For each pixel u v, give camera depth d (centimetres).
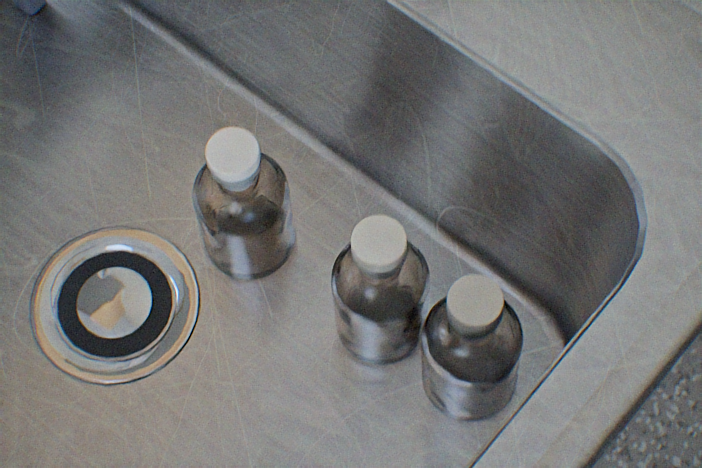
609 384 71.5
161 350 91.2
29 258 93.9
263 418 89.6
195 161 96.2
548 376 71.8
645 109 77.1
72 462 88.9
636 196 75.6
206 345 91.4
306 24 87.5
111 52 99.4
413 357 90.8
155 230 94.4
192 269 93.2
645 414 71.2
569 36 78.8
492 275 92.5
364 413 89.5
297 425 89.4
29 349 91.6
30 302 92.7
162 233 94.3
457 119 83.8
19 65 99.2
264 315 92.1
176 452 88.9
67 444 89.3
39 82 98.7
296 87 93.6
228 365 90.9
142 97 98.0
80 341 91.7
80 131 97.2
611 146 76.4
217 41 96.3
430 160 88.9
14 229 94.7
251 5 90.3
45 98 98.2
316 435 89.1
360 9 82.6
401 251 82.2
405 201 94.2
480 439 88.8
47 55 99.4
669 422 71.1
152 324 92.0
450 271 92.8
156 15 99.5
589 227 82.1
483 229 90.3
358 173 95.3
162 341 91.5
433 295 92.3
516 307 91.8
